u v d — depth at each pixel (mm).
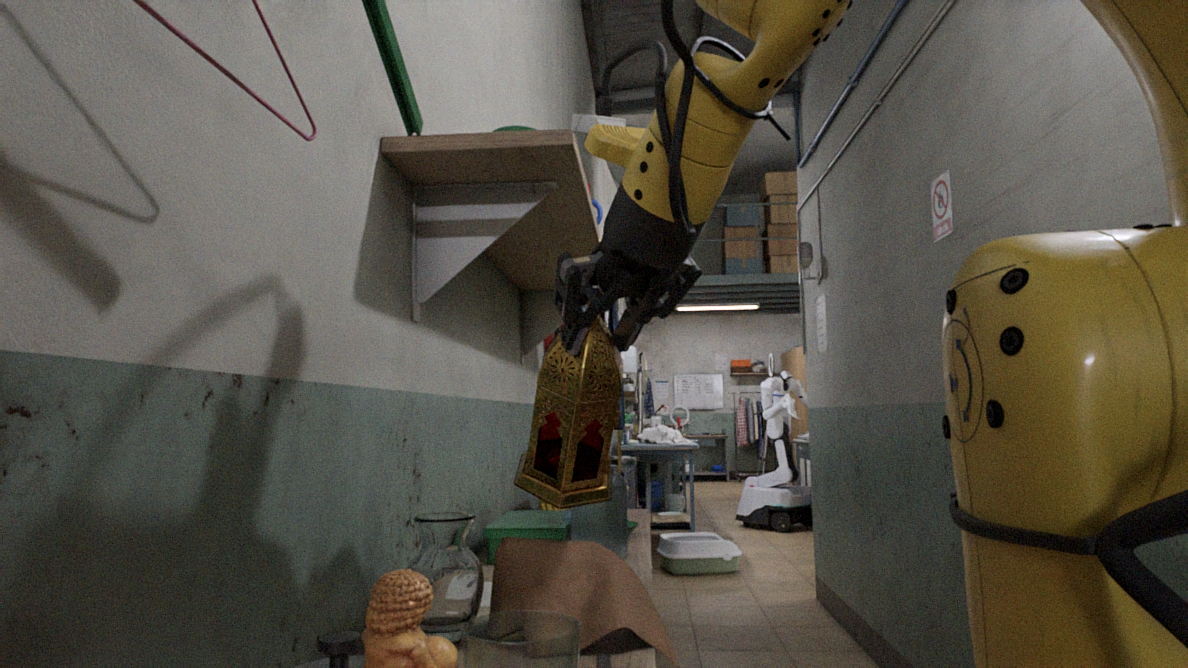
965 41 2204
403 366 833
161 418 415
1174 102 234
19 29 326
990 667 229
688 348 12682
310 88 613
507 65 1537
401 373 826
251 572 506
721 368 12603
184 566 433
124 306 388
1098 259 209
